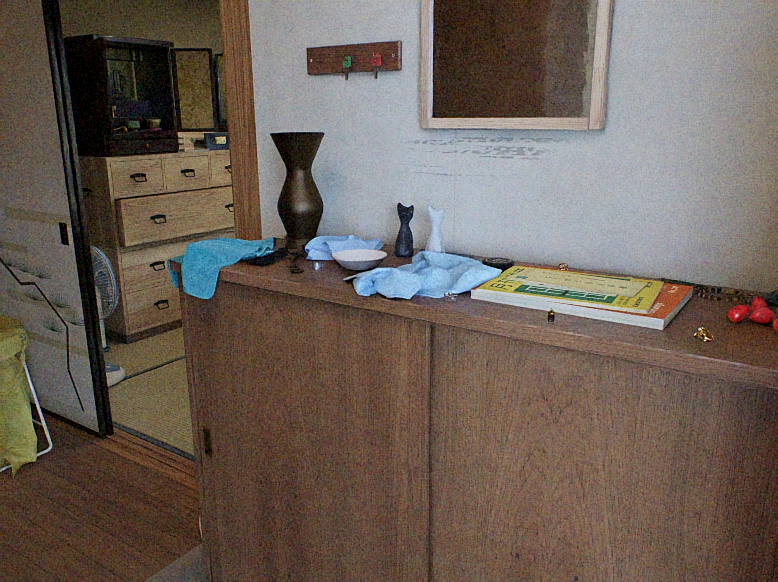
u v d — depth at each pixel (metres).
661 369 0.874
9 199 2.611
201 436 1.508
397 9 1.413
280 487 1.387
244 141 1.758
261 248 1.443
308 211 1.472
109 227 3.539
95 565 1.876
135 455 2.480
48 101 2.305
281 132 1.514
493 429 1.078
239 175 1.797
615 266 1.268
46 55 2.251
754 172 1.102
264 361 1.329
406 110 1.455
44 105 2.325
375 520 1.249
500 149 1.350
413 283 1.100
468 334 1.065
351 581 1.325
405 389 1.137
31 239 2.581
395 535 1.227
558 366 0.988
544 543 1.070
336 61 1.518
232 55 1.714
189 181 3.878
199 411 1.492
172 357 3.480
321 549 1.356
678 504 0.929
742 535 0.889
